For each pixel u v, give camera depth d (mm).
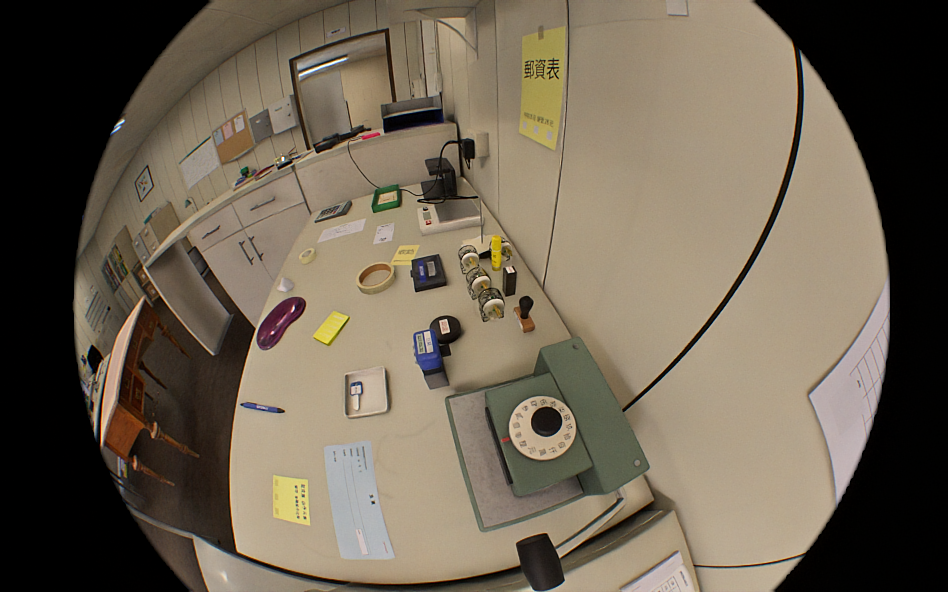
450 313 478
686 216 167
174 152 1008
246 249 902
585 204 317
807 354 63
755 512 69
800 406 62
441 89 1027
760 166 77
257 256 957
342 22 1152
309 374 386
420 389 373
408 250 629
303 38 1100
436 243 644
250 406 317
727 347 146
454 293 514
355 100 4595
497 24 311
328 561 171
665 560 131
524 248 588
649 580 115
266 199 797
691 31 56
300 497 234
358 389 364
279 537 175
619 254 278
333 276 576
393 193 912
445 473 285
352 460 288
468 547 213
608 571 146
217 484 597
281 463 266
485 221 715
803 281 66
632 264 259
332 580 456
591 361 284
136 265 1186
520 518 216
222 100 1082
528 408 245
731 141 93
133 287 1259
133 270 1141
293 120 1759
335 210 831
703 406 174
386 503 251
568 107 267
